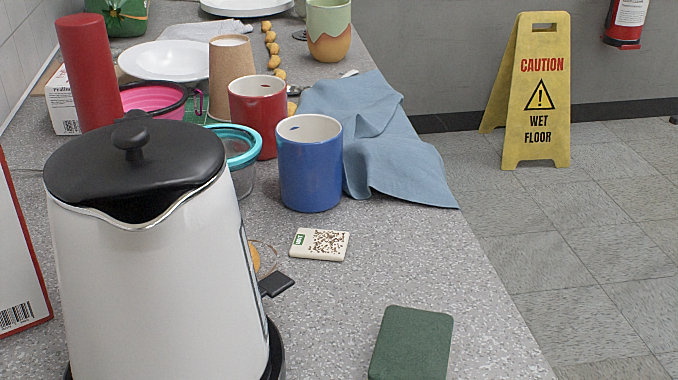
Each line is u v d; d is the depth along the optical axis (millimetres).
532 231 2270
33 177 830
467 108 2904
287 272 661
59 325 595
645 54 2899
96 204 488
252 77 876
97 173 394
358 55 1222
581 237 2238
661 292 1985
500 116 2868
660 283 2022
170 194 516
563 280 2038
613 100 3002
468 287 639
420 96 2835
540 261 2122
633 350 1776
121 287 398
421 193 769
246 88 879
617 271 2075
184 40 1159
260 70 1156
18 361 556
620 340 1810
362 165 785
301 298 626
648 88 2998
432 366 510
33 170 827
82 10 1487
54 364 553
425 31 2679
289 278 589
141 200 513
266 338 506
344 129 871
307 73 1142
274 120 838
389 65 2735
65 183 389
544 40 2501
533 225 2302
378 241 706
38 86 1086
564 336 1825
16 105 1016
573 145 2834
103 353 426
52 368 549
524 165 2680
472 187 2530
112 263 390
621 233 2257
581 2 2719
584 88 2944
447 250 692
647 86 2991
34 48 1129
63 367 550
